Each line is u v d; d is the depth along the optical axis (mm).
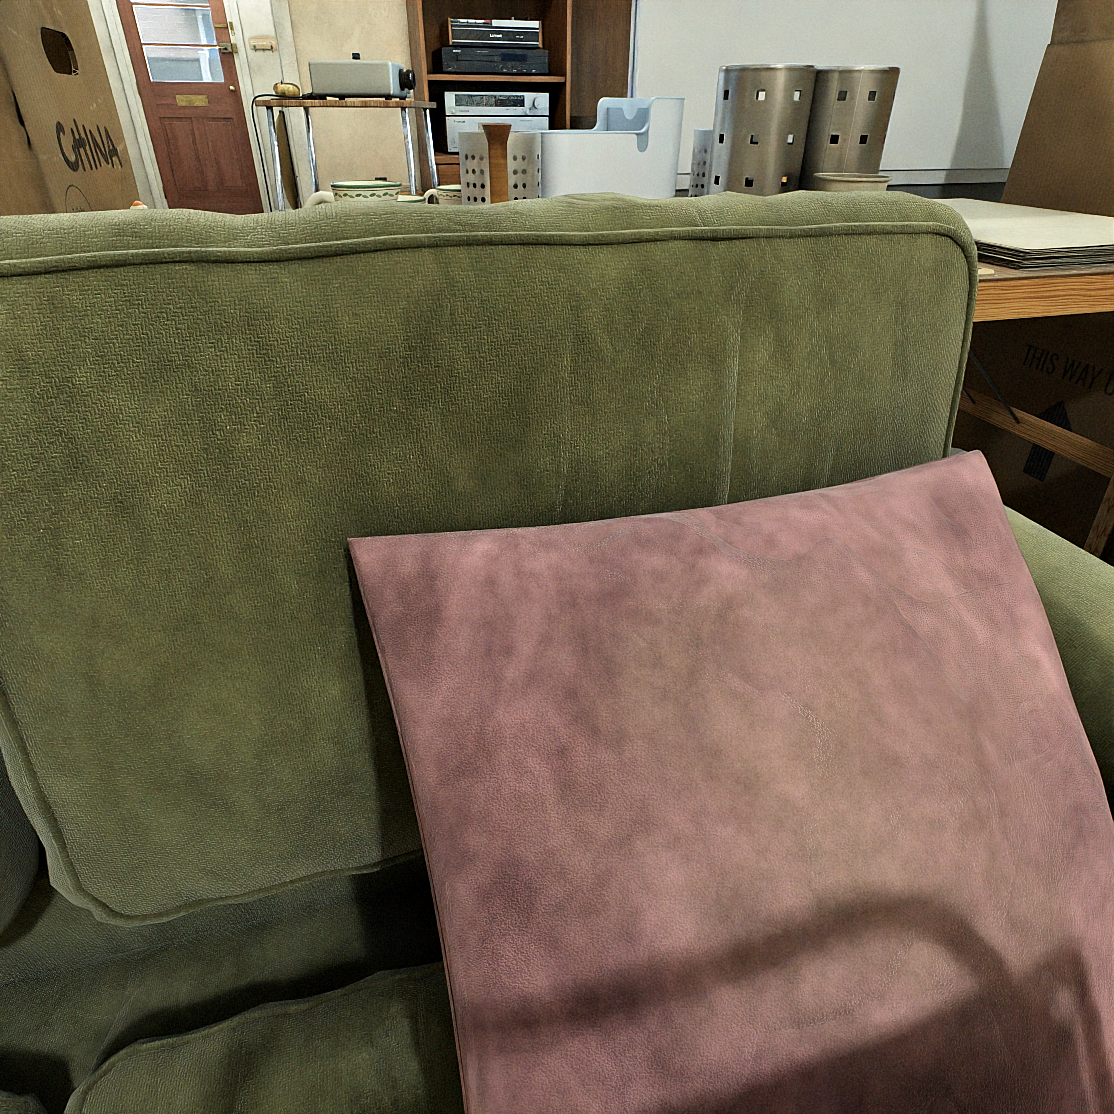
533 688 306
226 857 413
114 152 738
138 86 6311
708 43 1261
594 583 325
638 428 381
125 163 773
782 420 409
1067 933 320
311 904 617
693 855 288
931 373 444
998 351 1377
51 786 378
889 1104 283
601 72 3256
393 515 361
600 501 390
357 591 371
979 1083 293
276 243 331
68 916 550
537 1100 277
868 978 289
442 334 341
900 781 316
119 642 351
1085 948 324
